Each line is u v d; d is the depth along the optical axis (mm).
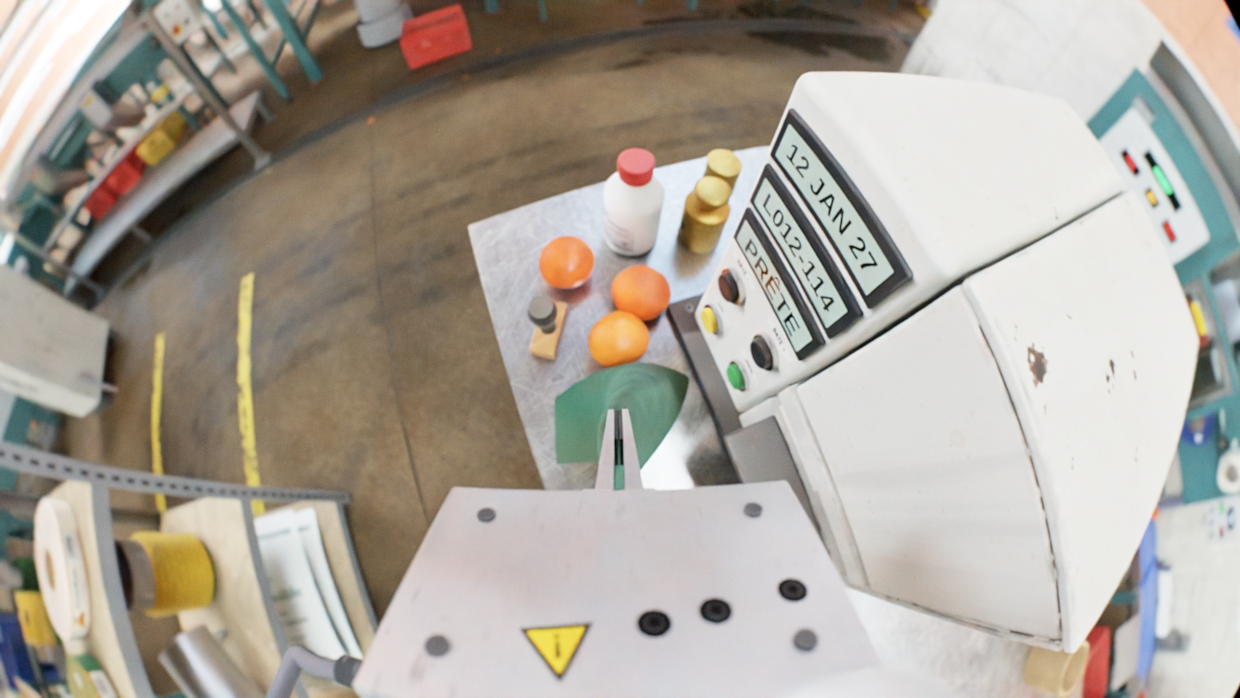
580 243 403
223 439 1257
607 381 354
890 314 154
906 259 132
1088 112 814
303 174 1689
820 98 141
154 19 642
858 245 152
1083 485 80
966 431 124
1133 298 107
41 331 753
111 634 223
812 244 185
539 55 2024
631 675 68
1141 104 336
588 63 1875
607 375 363
